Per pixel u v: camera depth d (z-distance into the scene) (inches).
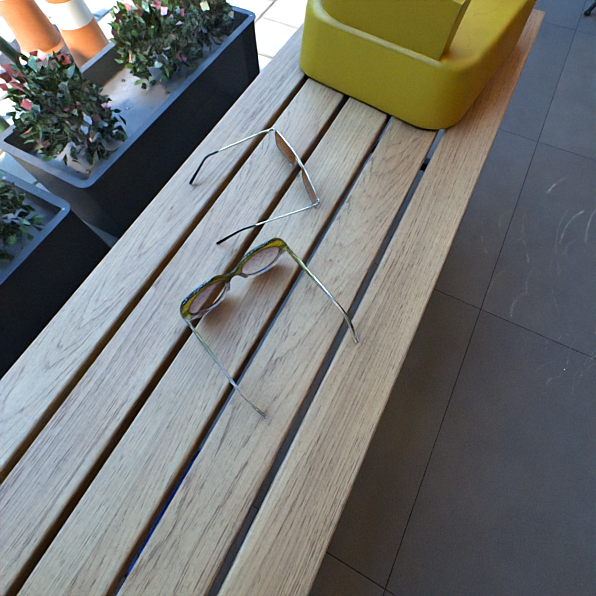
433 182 18.29
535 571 25.52
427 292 15.78
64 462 13.25
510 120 43.73
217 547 12.08
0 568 11.96
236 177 18.66
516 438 29.11
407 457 28.69
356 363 14.55
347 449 13.25
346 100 21.92
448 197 17.88
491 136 19.51
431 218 17.38
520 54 22.28
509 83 21.21
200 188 18.41
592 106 44.45
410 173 18.55
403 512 27.14
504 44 18.83
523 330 32.82
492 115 20.16
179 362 14.71
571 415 29.75
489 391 30.66
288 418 13.73
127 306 15.85
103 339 15.30
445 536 26.47
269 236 17.13
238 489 12.78
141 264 16.63
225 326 15.31
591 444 28.83
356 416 13.72
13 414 13.98
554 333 32.65
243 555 11.98
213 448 13.35
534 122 43.52
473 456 28.63
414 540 26.41
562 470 28.10
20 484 12.97
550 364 31.51
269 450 13.28
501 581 25.32
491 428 29.45
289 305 15.65
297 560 11.90
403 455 28.75
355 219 17.44
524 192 39.23
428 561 25.87
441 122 19.12
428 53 16.82
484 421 29.68
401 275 16.15
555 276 35.00
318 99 20.96
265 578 11.71
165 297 15.92
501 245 36.54
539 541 26.24
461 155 18.99
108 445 13.60
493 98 20.72
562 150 41.61
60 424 13.80
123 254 16.87
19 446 13.55
